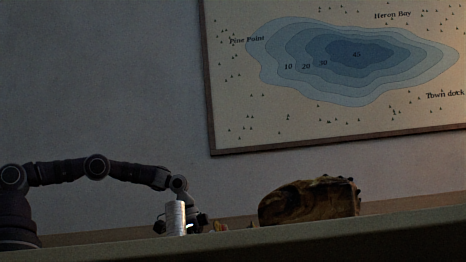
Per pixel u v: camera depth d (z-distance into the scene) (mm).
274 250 1475
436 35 2271
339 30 2299
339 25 2306
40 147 2200
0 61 2338
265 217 1614
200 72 2272
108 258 1452
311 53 2270
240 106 2209
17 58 2338
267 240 1448
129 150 2177
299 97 2209
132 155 2170
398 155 2118
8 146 2208
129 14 2379
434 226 1444
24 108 2259
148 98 2246
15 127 2233
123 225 2081
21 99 2273
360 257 1558
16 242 1676
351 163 2117
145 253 1452
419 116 2159
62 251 1463
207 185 2116
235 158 2146
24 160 2185
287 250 1482
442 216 1444
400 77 2217
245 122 2186
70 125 2224
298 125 2171
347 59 2254
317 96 2207
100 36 2351
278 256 1507
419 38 2270
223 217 2051
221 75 2257
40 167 1798
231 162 2141
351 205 1571
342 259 1558
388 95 2194
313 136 2154
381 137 2137
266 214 1615
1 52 2352
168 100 2238
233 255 1480
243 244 1447
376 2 2335
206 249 1448
